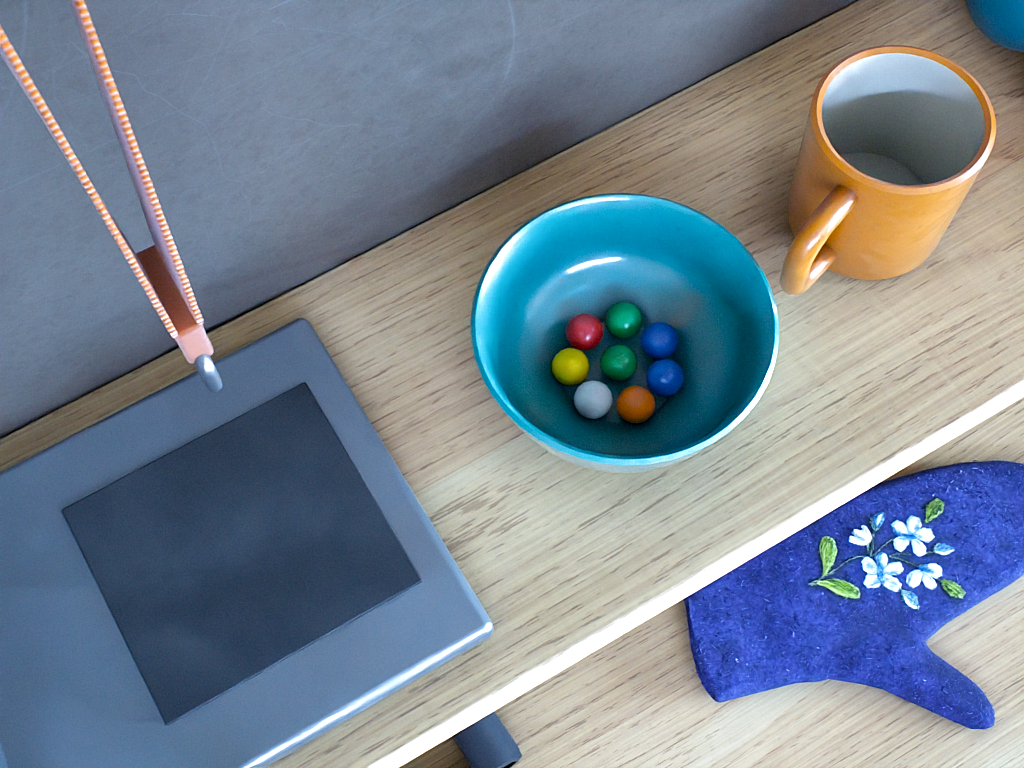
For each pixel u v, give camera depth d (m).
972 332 0.605
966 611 0.920
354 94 0.535
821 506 0.580
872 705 0.896
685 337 0.596
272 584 0.552
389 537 0.559
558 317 0.601
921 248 0.595
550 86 0.602
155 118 0.487
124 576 0.555
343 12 0.494
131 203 0.518
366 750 0.538
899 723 0.890
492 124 0.603
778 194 0.637
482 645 0.554
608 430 0.581
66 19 0.429
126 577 0.555
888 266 0.602
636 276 0.603
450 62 0.551
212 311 0.606
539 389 0.586
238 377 0.593
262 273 0.602
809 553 0.916
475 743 0.865
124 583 0.554
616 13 0.584
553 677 0.909
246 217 0.563
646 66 0.631
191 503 0.568
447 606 0.549
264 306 0.621
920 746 0.884
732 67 0.668
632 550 0.568
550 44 0.577
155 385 0.606
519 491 0.581
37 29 0.427
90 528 0.564
